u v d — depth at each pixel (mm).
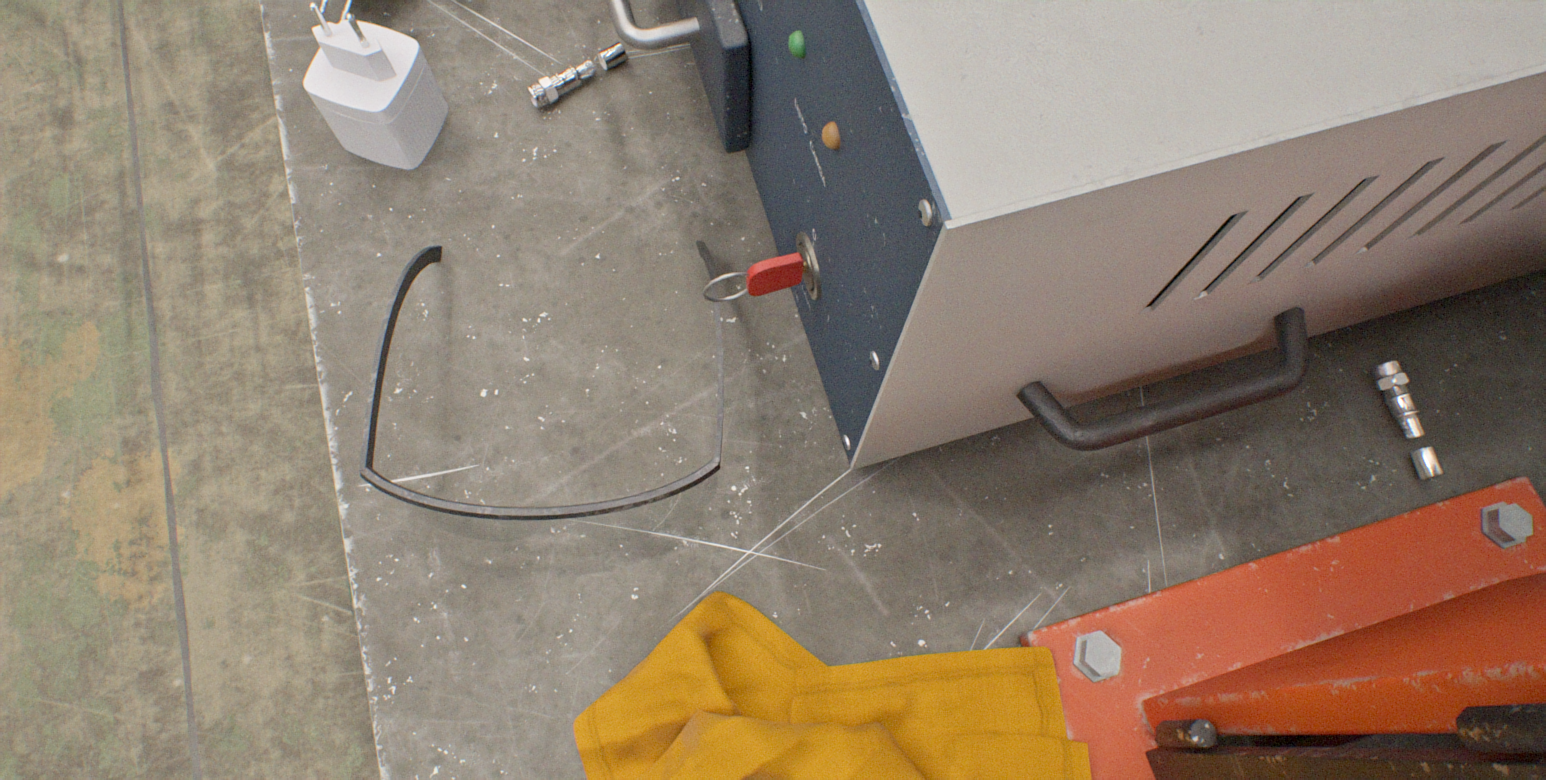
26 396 1293
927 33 252
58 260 1359
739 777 379
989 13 255
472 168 505
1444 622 336
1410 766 233
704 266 490
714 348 475
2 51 1470
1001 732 417
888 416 375
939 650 430
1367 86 250
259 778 1146
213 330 1329
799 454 458
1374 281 405
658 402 465
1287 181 271
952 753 412
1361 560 432
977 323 304
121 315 1334
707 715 393
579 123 516
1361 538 435
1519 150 305
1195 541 449
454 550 440
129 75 1460
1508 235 400
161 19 1496
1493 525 433
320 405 1298
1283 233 312
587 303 481
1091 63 250
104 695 1172
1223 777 328
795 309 483
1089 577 443
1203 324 388
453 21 535
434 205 498
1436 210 338
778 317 481
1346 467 463
